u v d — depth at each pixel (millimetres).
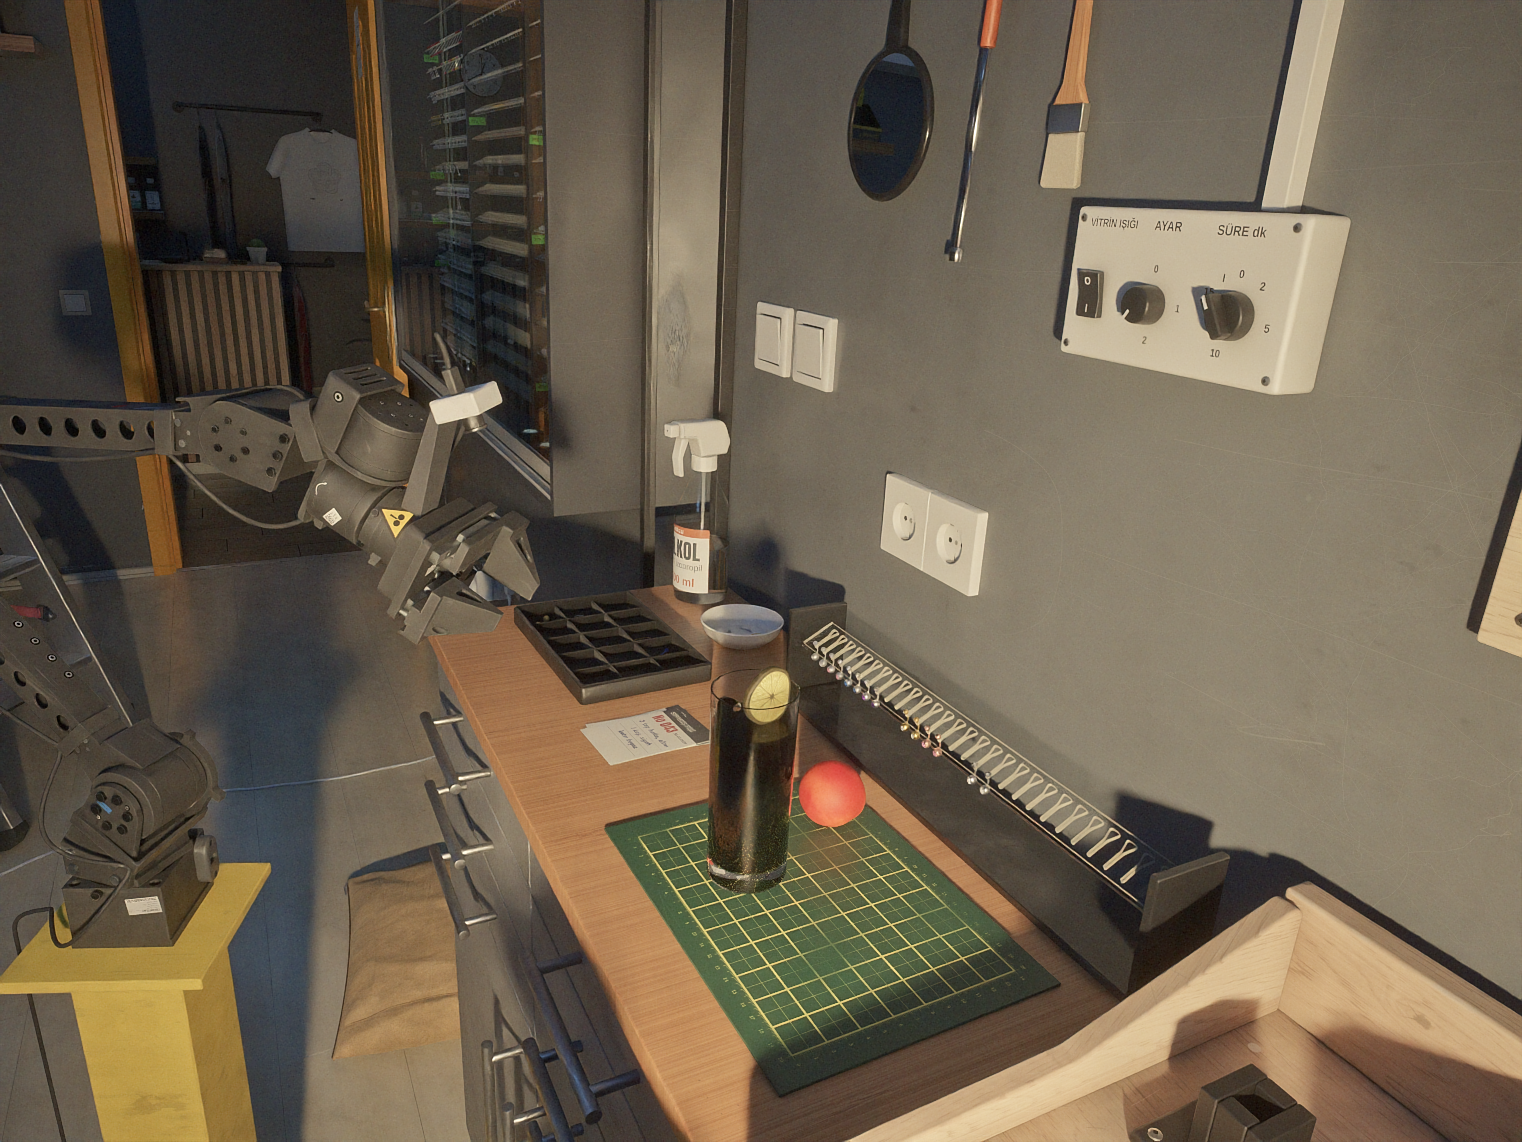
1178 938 695
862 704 1081
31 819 2351
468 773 1049
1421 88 571
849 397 1129
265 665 3147
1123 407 786
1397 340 598
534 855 916
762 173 1246
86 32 3220
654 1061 633
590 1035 809
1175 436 746
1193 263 671
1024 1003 694
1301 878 694
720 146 1311
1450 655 591
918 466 1030
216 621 3439
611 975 700
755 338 1291
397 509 759
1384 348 605
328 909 2108
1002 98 865
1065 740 884
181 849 987
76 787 2481
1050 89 816
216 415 756
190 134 6204
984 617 964
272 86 6313
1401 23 576
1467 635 582
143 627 3367
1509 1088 546
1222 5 674
